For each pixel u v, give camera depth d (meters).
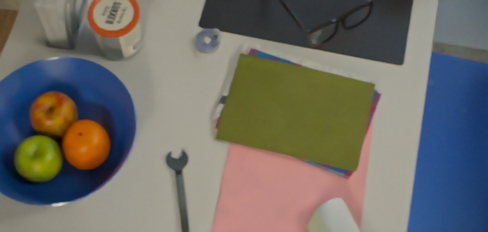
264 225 1.263
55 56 1.409
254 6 1.452
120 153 1.287
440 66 1.696
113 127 1.319
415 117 1.350
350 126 1.321
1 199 1.288
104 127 1.330
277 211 1.273
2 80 1.289
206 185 1.296
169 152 1.316
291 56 1.386
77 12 1.430
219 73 1.391
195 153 1.322
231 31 1.428
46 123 1.271
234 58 1.405
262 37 1.422
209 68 1.396
